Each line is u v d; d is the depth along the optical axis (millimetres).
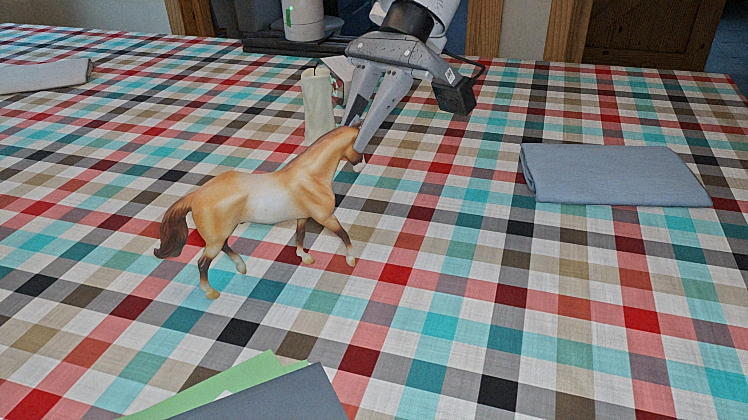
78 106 981
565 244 600
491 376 449
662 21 3127
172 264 584
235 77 1097
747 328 488
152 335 496
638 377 445
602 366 455
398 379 448
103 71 1147
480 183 717
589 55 3338
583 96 969
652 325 493
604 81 1032
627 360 460
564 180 683
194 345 485
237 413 360
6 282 565
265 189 489
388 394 436
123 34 1400
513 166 754
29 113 957
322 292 541
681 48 3168
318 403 365
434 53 554
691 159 760
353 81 535
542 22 1483
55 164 789
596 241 603
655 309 511
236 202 478
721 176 719
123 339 493
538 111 916
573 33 1514
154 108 965
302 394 372
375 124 515
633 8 3141
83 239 627
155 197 704
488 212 657
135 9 1851
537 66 1114
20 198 709
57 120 928
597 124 867
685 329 488
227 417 358
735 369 449
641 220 636
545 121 881
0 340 495
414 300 528
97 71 1148
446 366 458
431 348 476
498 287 542
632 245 595
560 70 1090
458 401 429
